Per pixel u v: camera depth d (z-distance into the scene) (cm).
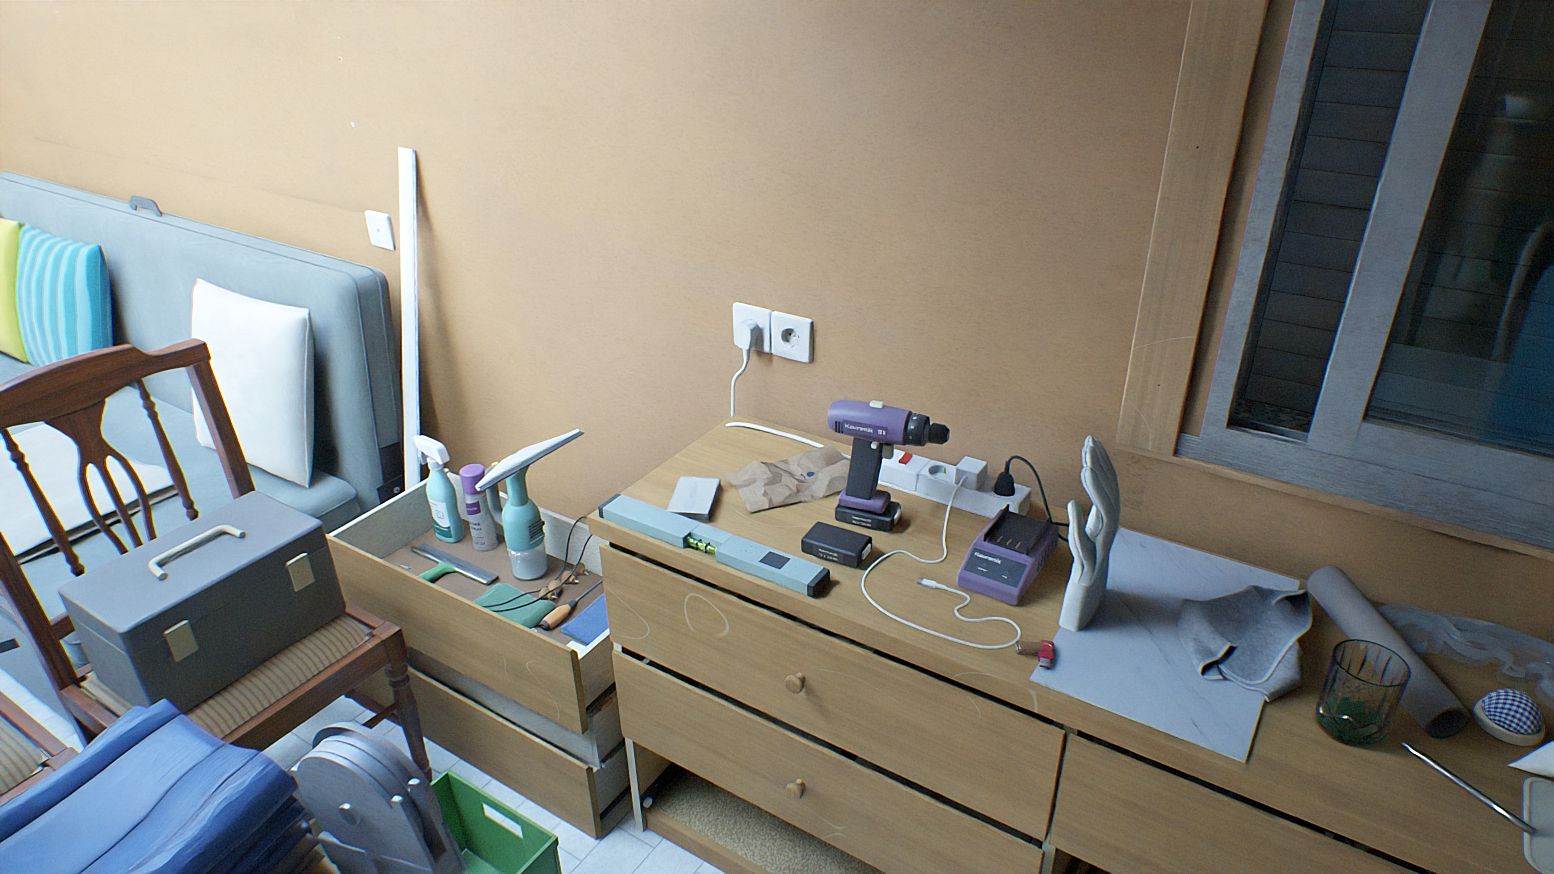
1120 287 142.7
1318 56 130.4
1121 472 154.7
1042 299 150.0
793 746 155.6
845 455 174.0
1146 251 138.5
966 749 134.9
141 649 154.6
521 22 183.7
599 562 219.6
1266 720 118.7
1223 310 136.1
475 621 186.2
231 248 240.9
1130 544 150.2
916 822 147.0
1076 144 137.7
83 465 174.5
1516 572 129.4
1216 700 121.3
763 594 144.1
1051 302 149.4
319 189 240.9
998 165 145.1
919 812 145.7
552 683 180.6
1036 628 134.1
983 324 157.2
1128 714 119.6
